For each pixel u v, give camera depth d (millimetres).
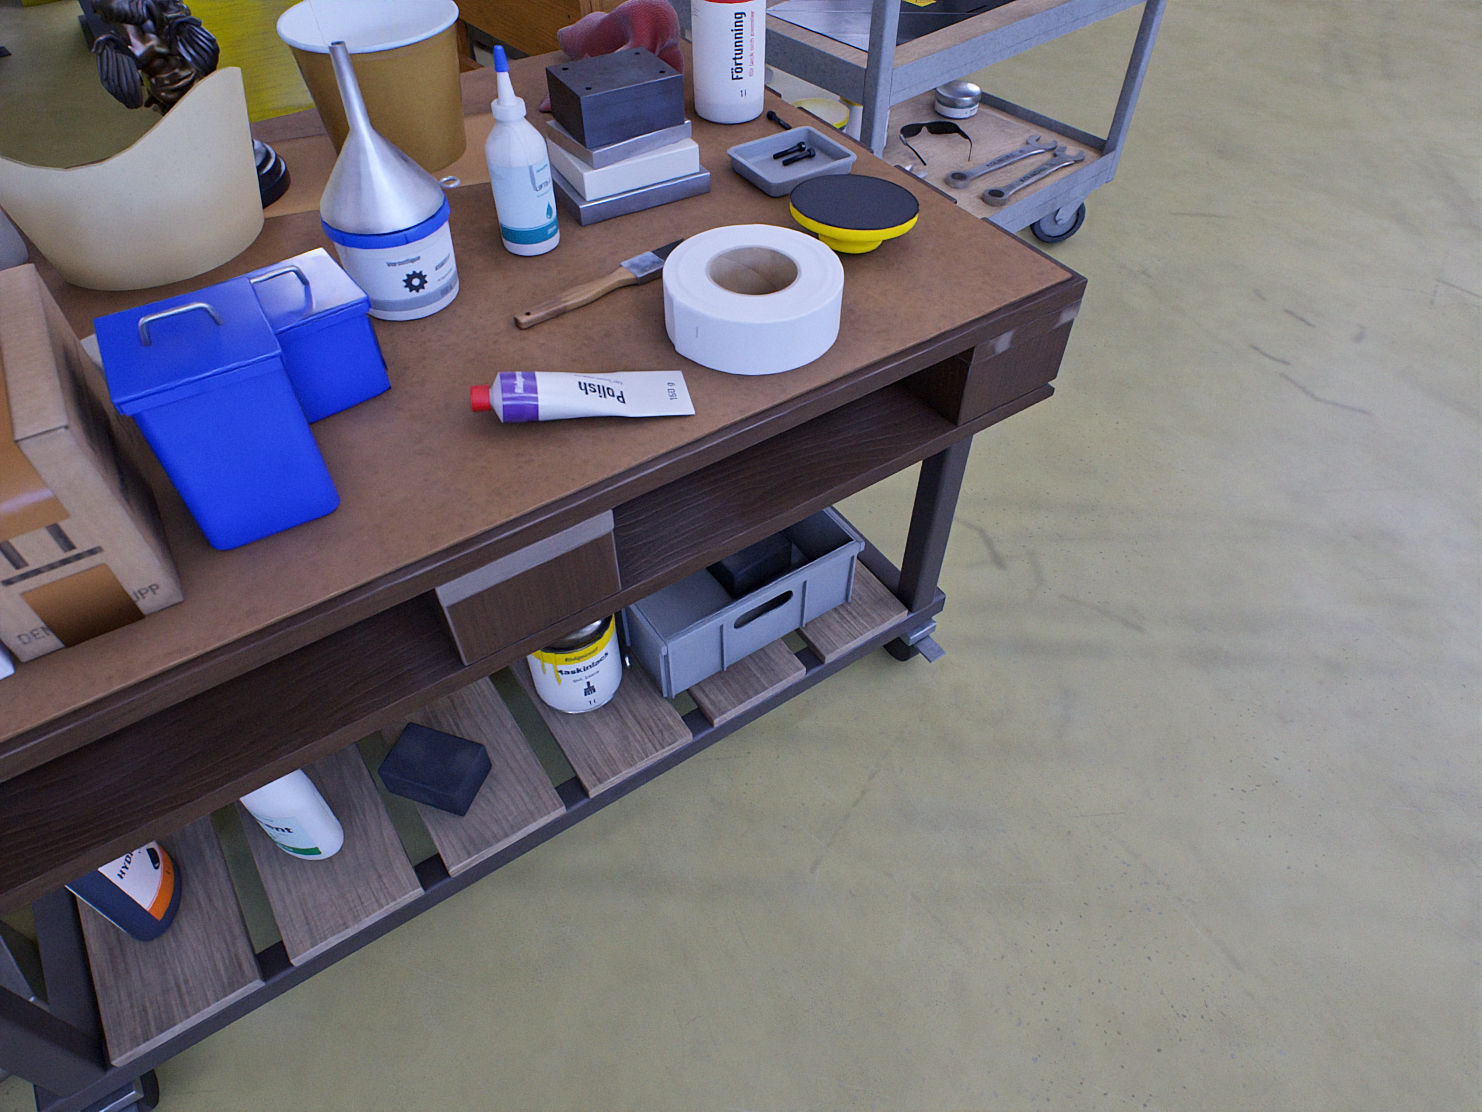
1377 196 2363
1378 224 2269
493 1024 1059
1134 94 1940
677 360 815
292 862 1030
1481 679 1381
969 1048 1046
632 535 849
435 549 667
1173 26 3137
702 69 1089
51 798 672
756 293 875
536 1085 1018
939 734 1314
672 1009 1071
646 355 820
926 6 1651
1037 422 1764
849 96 1455
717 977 1095
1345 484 1658
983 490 1641
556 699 1141
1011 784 1263
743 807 1239
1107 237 2215
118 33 2966
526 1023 1060
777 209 991
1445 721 1333
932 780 1267
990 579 1505
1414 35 3110
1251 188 2384
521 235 907
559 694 1131
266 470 634
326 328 712
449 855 1037
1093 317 1995
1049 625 1444
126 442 679
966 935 1129
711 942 1122
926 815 1233
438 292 848
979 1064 1035
